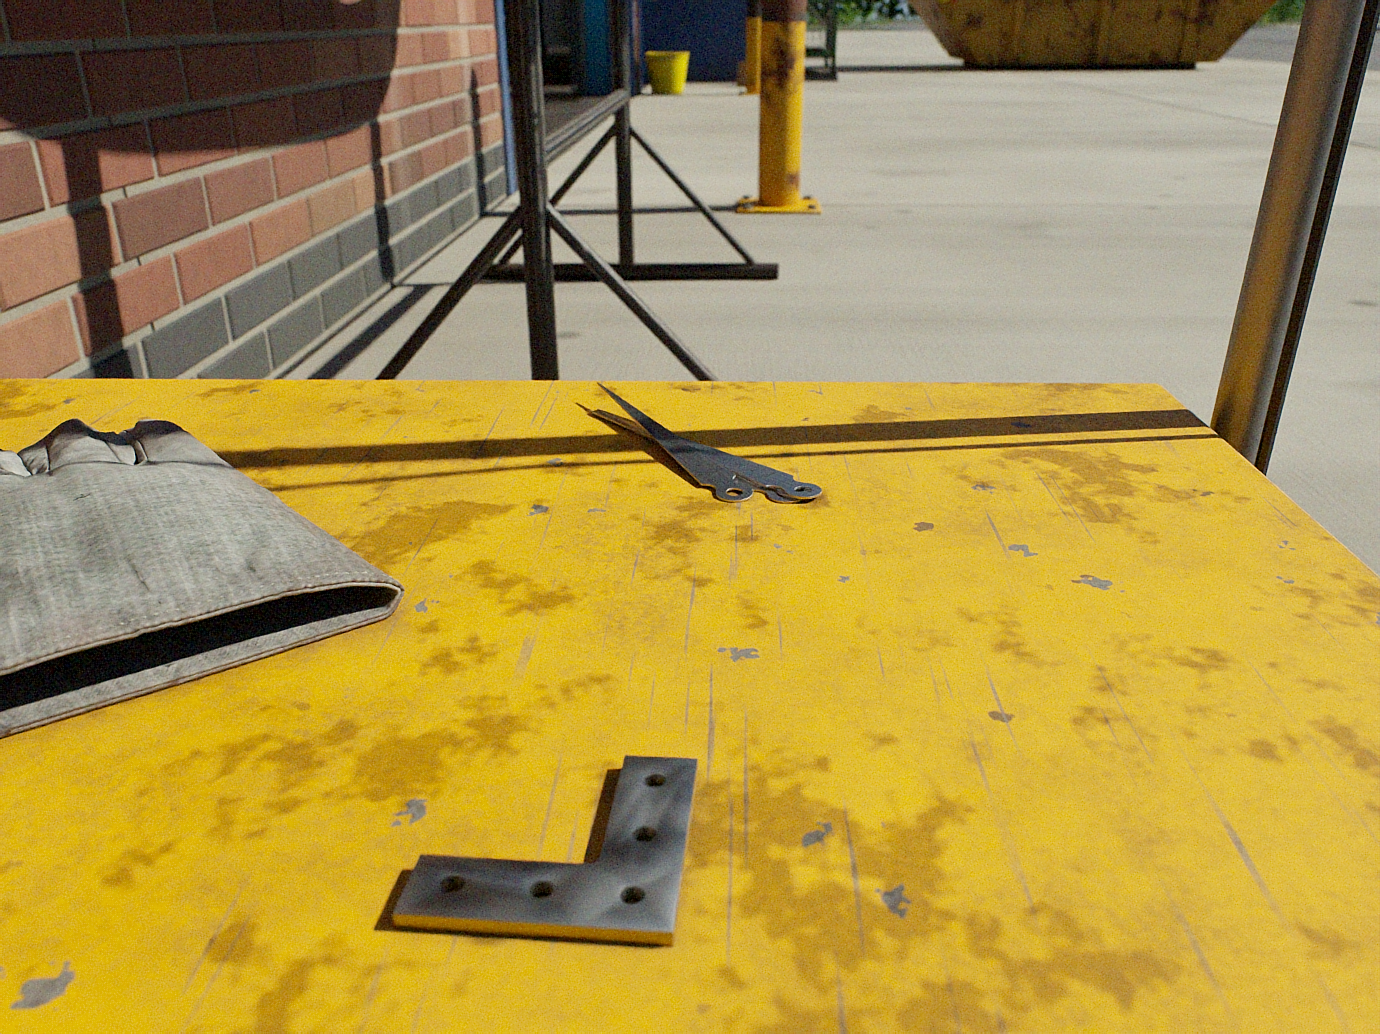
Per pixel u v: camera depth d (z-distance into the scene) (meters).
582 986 0.225
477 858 0.253
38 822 0.272
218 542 0.358
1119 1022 0.216
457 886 0.250
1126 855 0.259
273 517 0.390
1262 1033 0.213
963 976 0.227
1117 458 0.489
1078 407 0.553
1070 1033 0.214
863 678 0.329
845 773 0.288
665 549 0.409
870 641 0.348
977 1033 0.214
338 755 0.296
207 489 0.401
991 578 0.386
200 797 0.281
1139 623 0.357
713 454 0.489
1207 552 0.404
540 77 1.139
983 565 0.395
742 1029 0.215
